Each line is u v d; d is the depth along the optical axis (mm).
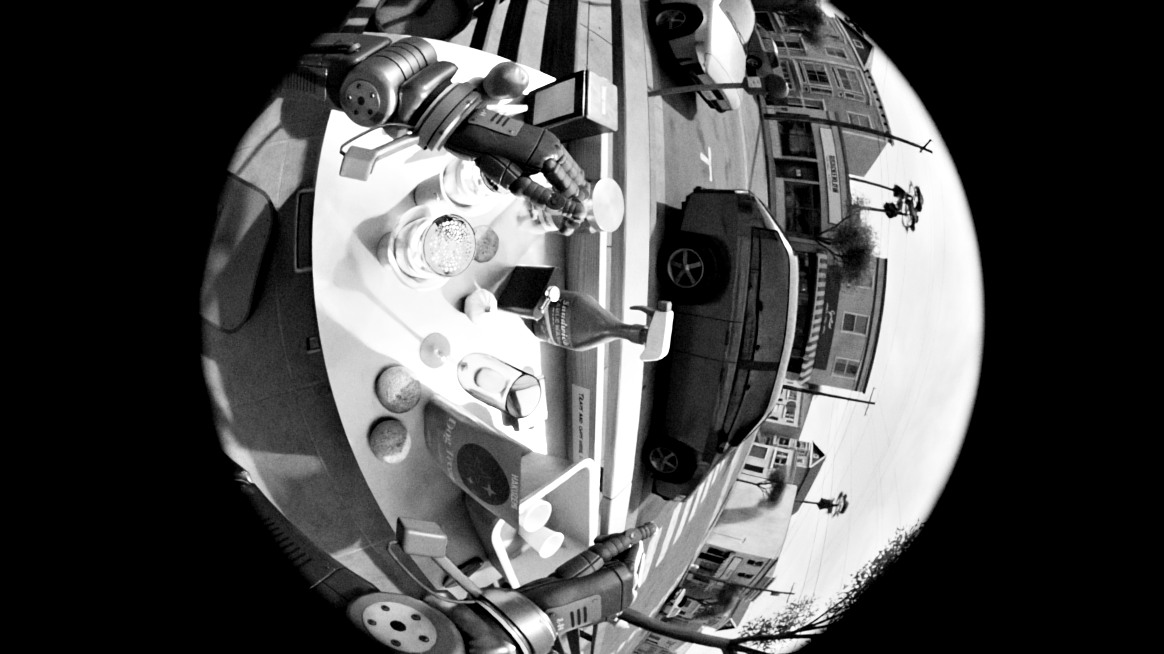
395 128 175
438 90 163
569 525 706
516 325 592
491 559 545
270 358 653
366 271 347
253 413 547
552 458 627
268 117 384
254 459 496
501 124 198
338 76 114
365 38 111
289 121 498
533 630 97
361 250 335
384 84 129
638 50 611
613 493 837
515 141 200
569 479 657
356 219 319
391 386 370
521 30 754
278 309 683
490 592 119
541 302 501
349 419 336
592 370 677
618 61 580
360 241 331
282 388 699
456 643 63
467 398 519
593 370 675
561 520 717
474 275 501
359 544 898
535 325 617
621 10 525
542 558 653
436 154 395
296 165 618
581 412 718
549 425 709
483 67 403
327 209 277
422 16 545
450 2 589
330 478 852
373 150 148
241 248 390
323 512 770
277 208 549
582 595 137
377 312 370
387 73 125
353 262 328
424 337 440
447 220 257
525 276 542
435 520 462
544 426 695
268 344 645
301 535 84
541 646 90
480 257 494
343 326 327
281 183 583
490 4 834
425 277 295
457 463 396
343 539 823
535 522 585
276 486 571
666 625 2709
